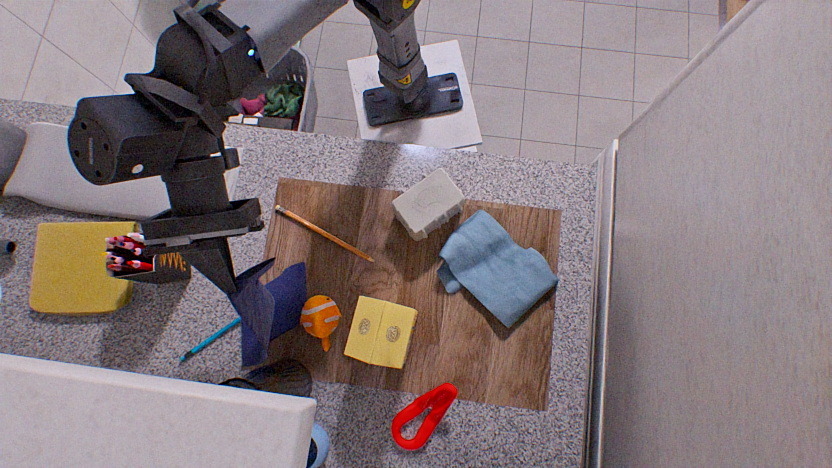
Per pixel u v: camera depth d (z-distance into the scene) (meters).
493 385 0.736
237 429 0.231
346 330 0.758
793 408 0.353
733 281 0.444
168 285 0.779
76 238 0.782
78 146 0.408
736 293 0.437
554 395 0.731
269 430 0.230
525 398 0.731
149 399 0.235
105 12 1.230
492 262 0.771
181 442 0.230
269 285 0.766
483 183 0.805
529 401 0.730
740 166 0.454
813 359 0.340
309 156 0.822
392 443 0.722
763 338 0.394
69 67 1.137
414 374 0.742
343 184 0.809
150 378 0.259
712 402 0.453
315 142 0.827
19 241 0.800
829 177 0.345
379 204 0.800
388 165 0.815
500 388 0.735
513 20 1.878
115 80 1.297
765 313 0.395
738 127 0.465
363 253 0.777
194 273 0.783
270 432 0.230
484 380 0.738
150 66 1.437
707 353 0.471
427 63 0.970
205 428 0.231
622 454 0.636
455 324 0.756
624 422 0.643
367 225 0.793
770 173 0.410
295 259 0.783
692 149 0.550
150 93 0.423
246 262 0.785
